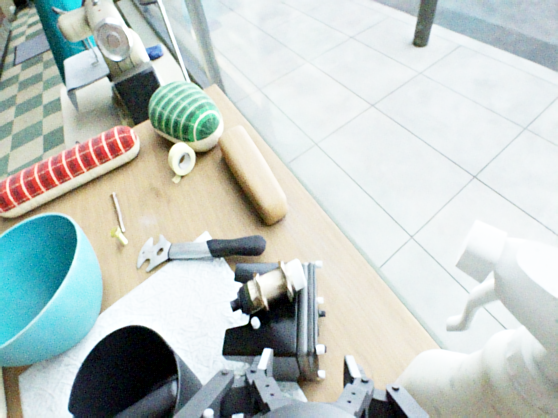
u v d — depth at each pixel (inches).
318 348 10.99
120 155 24.62
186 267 18.65
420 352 14.11
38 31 172.75
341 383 13.79
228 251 17.82
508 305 4.68
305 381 14.04
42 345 13.23
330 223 19.23
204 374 14.79
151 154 26.12
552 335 4.30
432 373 8.64
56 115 107.84
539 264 4.34
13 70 141.57
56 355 15.09
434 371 8.62
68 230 16.89
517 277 4.38
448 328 6.79
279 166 23.00
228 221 20.44
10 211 22.52
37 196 22.95
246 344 11.52
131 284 18.48
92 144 23.93
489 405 6.35
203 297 17.29
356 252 17.74
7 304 16.04
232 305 11.47
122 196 23.39
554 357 4.55
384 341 14.62
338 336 15.05
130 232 21.04
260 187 19.44
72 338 14.86
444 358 8.66
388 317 15.27
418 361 9.59
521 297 4.37
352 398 5.60
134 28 78.52
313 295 12.32
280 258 18.19
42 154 93.83
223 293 17.27
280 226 19.61
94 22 31.43
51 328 13.17
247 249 17.39
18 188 22.29
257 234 19.48
